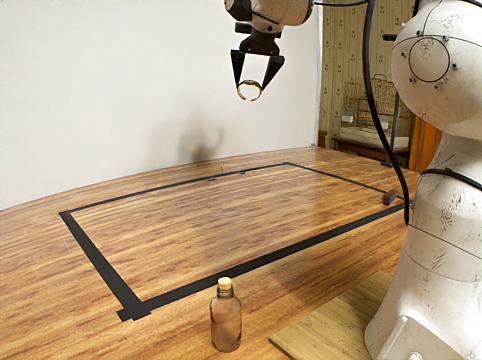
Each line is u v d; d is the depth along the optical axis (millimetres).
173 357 403
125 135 1120
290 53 1363
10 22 677
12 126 858
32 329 442
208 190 993
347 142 2022
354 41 2036
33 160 955
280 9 494
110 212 855
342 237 697
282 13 503
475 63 142
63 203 952
